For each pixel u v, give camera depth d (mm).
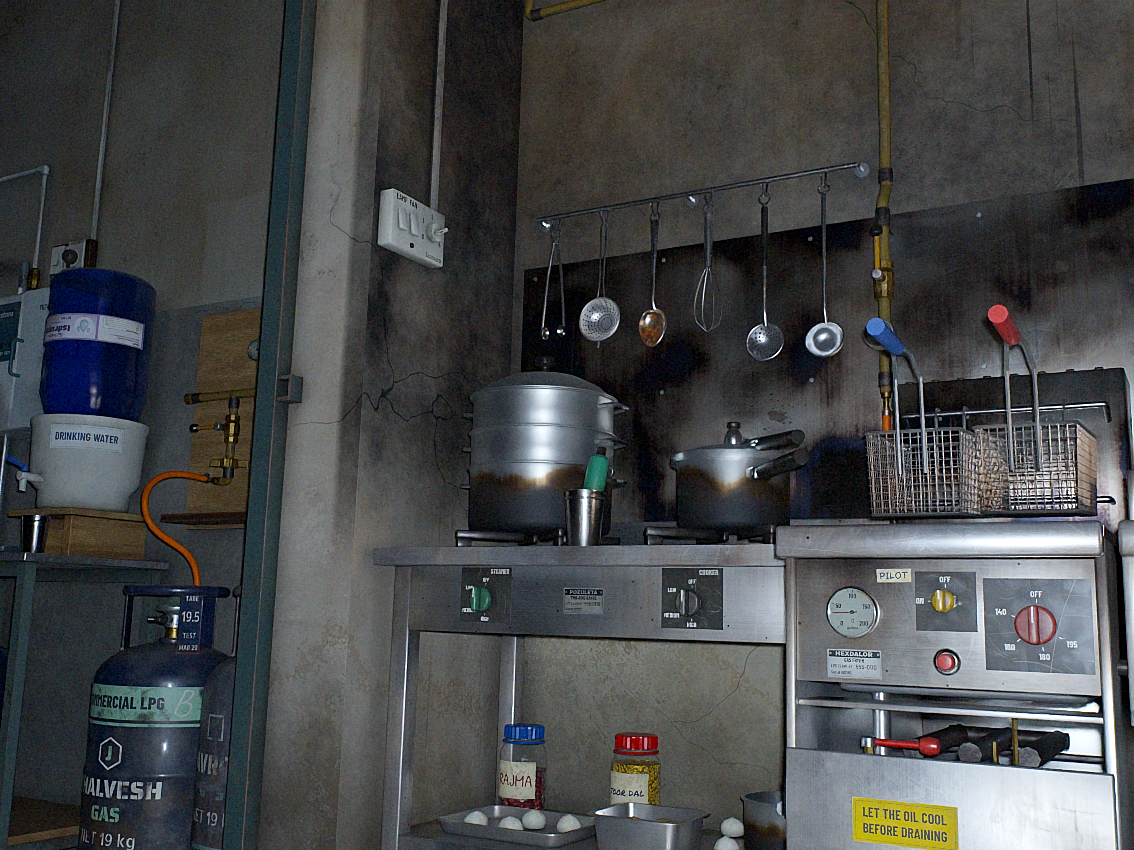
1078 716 1252
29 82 3673
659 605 1804
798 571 1429
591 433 2072
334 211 2204
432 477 2266
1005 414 1866
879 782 1323
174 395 3087
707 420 2280
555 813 2113
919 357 2088
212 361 3004
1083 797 1216
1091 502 1647
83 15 3583
